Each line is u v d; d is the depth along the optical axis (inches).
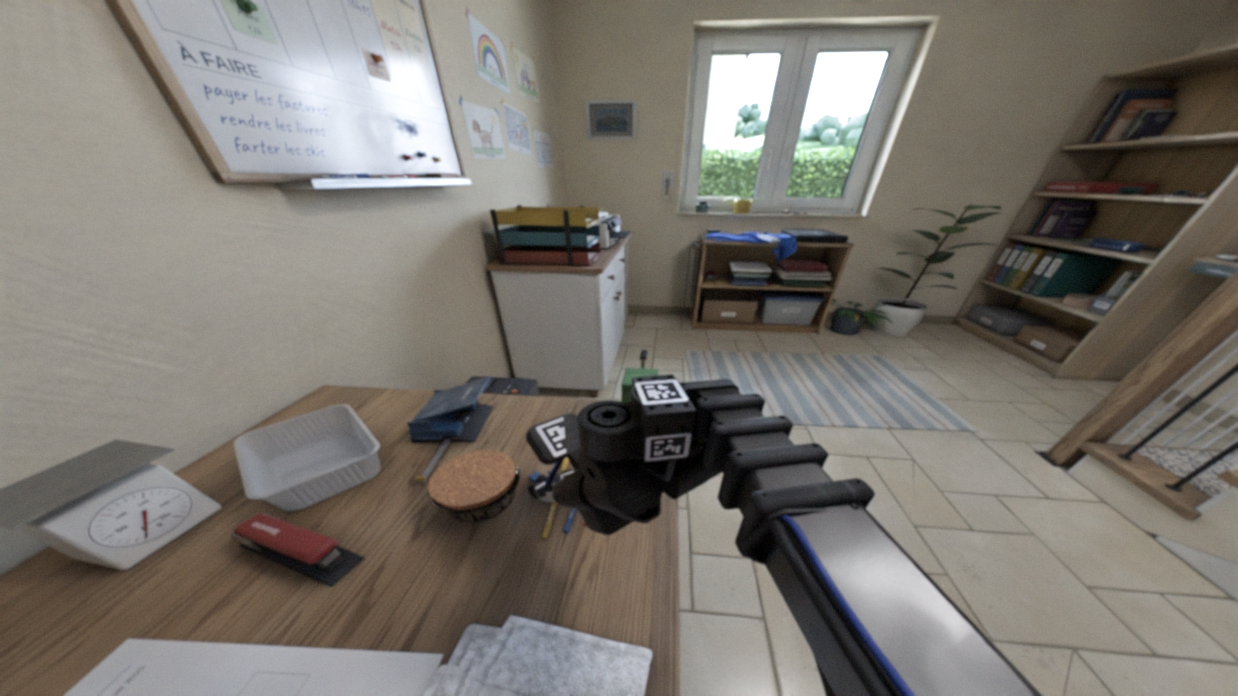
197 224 22.84
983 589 39.72
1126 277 72.94
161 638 14.02
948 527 46.79
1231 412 49.87
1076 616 37.32
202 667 13.18
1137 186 77.13
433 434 24.06
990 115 82.88
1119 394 50.01
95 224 18.80
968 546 44.37
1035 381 81.04
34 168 16.89
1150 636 35.73
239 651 13.63
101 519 15.93
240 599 15.32
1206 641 35.38
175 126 21.51
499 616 14.81
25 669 13.11
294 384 29.63
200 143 22.21
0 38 15.81
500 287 59.43
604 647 13.60
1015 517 48.27
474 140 53.10
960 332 106.84
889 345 98.04
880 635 4.98
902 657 4.75
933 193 93.03
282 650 13.67
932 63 78.56
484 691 12.24
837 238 88.31
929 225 97.54
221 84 23.12
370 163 34.81
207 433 24.13
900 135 86.48
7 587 15.69
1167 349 45.59
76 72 17.86
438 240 46.63
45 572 16.30
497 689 12.29
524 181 71.89
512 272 57.67
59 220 17.68
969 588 39.80
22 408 17.04
